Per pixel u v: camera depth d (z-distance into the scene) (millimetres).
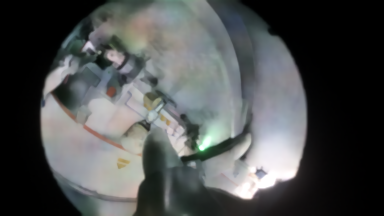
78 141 434
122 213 627
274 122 524
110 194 840
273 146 696
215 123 110
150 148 72
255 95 630
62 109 239
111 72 257
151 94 248
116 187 887
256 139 1161
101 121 579
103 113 572
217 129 124
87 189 451
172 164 54
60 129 232
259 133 970
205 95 71
